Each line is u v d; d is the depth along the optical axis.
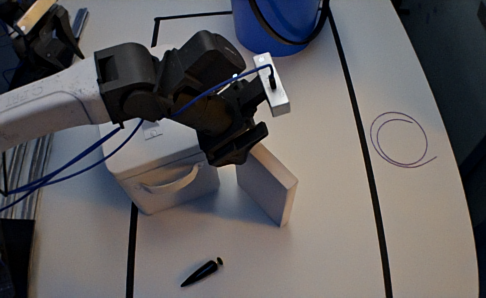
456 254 0.655
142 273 0.679
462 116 0.917
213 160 0.542
